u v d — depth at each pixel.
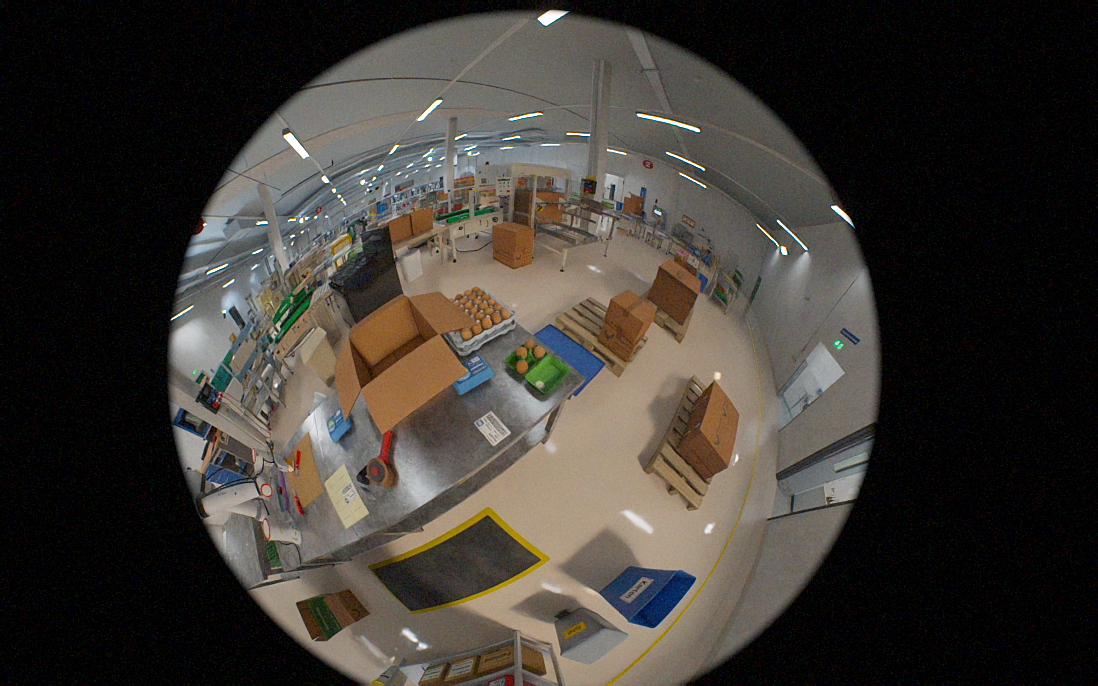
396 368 0.574
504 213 3.777
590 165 2.395
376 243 1.556
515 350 0.877
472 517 1.128
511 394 0.805
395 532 0.648
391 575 0.583
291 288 1.222
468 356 0.900
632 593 0.409
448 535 1.008
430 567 0.779
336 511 0.379
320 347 1.331
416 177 18.928
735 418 1.050
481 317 0.893
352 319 1.614
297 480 0.348
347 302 1.411
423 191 10.576
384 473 0.525
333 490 0.439
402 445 0.649
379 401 0.519
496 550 0.973
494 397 0.794
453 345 0.899
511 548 0.992
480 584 0.748
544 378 0.850
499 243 2.743
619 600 0.408
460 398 0.783
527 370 0.828
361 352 0.743
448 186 5.881
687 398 1.588
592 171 2.513
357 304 1.545
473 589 0.702
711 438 0.977
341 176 2.758
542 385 0.831
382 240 1.507
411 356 0.602
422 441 0.669
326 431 0.600
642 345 1.922
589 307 2.201
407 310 0.830
